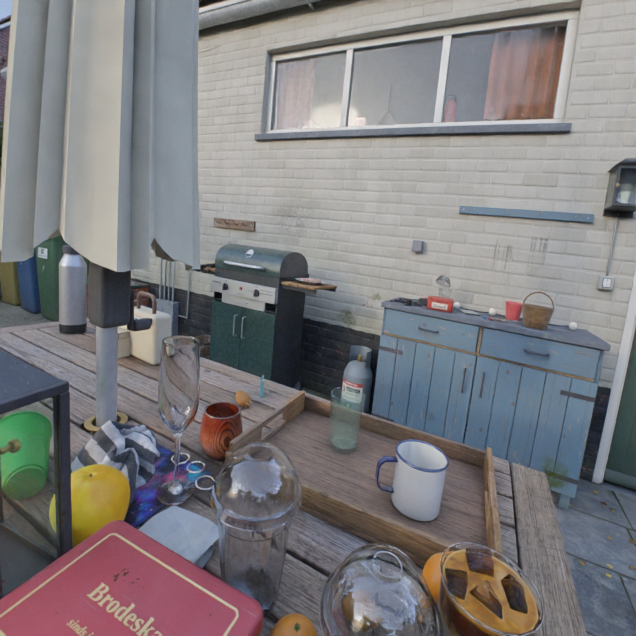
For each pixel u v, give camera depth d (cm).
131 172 54.4
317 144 287.3
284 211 306.4
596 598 135.7
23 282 424.3
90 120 50.5
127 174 52.9
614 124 200.0
